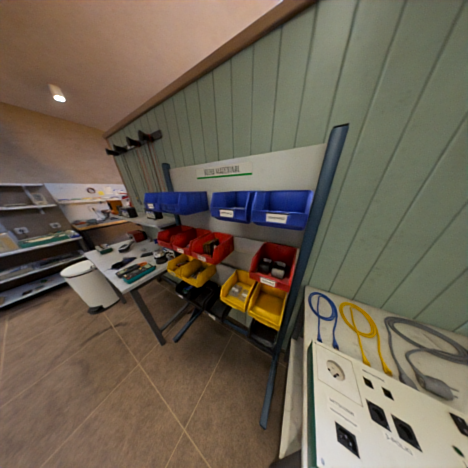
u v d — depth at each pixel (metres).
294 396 0.583
